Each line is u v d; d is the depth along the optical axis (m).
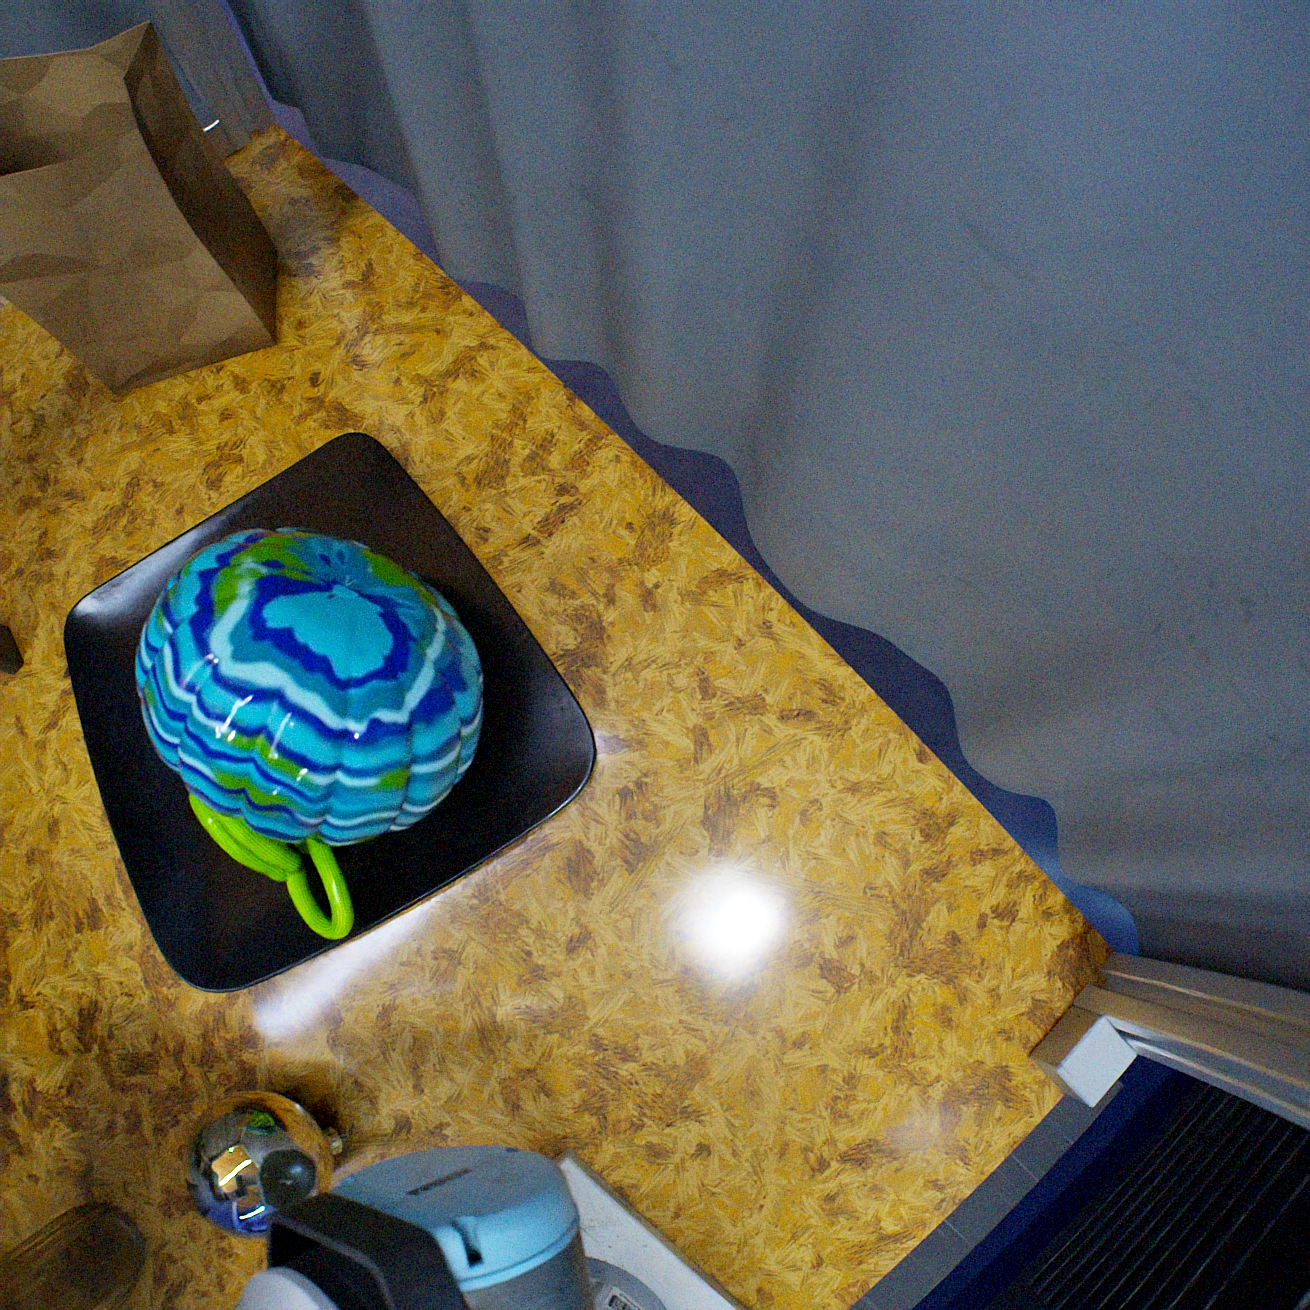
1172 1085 1.023
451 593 0.460
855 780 0.444
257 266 0.496
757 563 1.231
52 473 0.497
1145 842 0.342
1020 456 0.247
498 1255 0.208
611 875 0.434
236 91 0.527
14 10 0.417
